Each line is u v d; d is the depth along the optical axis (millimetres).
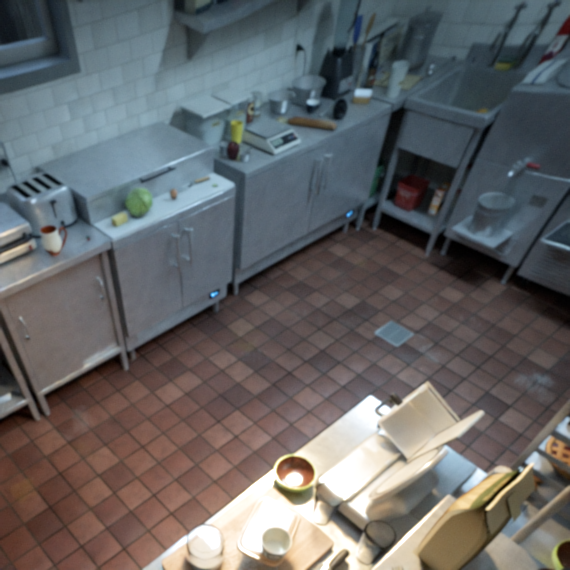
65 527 2584
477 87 3577
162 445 2886
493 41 3408
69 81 2596
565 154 3093
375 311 3548
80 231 2561
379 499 1345
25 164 2693
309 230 3666
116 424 2987
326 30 3511
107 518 2607
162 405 3071
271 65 3354
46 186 2488
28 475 2780
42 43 2533
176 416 3016
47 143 2701
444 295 3640
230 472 2763
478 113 3217
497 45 3523
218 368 3252
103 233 2567
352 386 3126
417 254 3952
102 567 2446
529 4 3412
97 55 2617
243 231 3199
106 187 2540
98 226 2585
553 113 3063
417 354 3281
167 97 2994
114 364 3292
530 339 3345
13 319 2466
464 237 3469
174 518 2598
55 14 2471
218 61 3080
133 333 3038
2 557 2491
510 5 3459
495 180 3369
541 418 2942
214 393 3121
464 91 3630
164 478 2749
